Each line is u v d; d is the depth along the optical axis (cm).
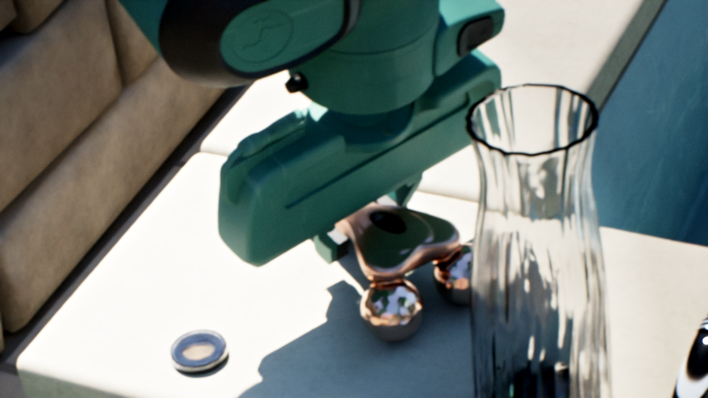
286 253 112.8
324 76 93.9
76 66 192.9
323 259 108.5
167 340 108.2
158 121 210.9
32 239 193.2
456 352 102.7
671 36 139.5
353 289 108.8
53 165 196.9
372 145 98.9
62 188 196.4
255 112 126.3
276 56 86.7
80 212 200.3
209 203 118.5
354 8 87.0
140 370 106.4
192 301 110.7
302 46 86.9
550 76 123.5
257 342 106.5
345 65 92.5
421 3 91.1
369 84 93.4
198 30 84.2
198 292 111.3
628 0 129.7
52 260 197.4
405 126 99.6
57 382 108.2
